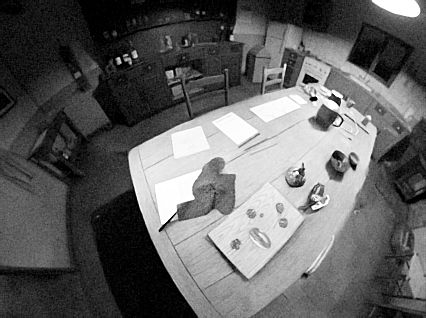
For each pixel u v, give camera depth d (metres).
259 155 0.594
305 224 0.425
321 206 0.441
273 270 0.338
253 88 2.482
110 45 0.968
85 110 1.321
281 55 2.172
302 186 0.514
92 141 1.604
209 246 0.383
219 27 1.659
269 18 1.862
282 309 0.652
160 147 0.602
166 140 0.627
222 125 0.693
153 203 0.452
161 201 0.458
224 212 0.448
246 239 0.385
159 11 0.999
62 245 0.584
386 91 1.171
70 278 0.490
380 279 0.590
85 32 0.609
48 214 0.576
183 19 1.182
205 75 1.944
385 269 0.639
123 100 1.410
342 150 0.645
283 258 0.360
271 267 0.344
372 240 0.895
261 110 0.787
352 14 0.864
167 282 0.770
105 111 1.608
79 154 1.439
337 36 1.366
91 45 0.790
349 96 1.540
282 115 0.776
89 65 0.956
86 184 1.176
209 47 1.594
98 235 0.878
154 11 0.963
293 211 0.438
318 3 1.127
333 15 1.131
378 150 1.424
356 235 0.968
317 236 0.395
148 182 0.498
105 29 0.760
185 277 0.317
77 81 0.950
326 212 0.446
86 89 1.127
